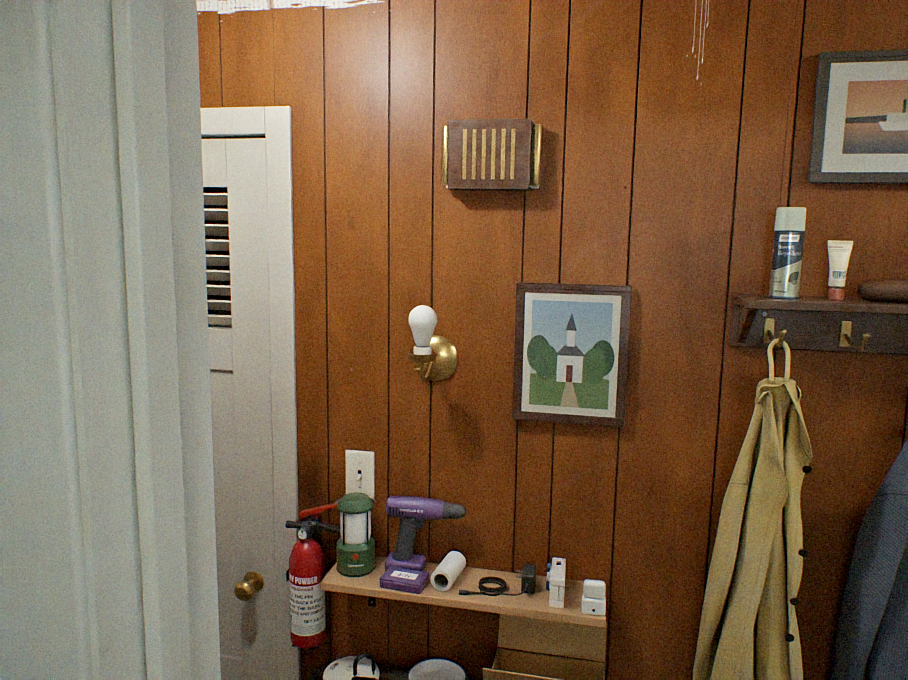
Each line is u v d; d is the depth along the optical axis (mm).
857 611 1376
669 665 1584
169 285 419
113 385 391
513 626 1622
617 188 1463
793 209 1305
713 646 1504
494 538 1631
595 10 1423
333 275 1625
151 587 421
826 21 1338
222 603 1830
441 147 1529
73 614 381
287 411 1684
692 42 1393
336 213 1602
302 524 1662
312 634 1674
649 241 1464
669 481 1526
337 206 1599
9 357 362
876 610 1324
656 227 1457
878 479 1434
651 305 1481
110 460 392
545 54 1456
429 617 1696
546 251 1512
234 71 1606
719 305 1452
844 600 1428
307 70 1569
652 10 1400
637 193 1455
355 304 1623
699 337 1470
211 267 3016
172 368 425
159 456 417
